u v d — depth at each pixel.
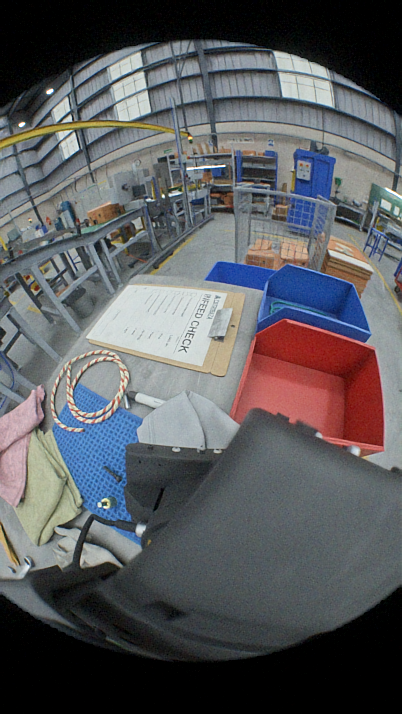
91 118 2.414
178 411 0.238
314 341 0.230
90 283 2.323
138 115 2.664
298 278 0.327
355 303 0.255
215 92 1.587
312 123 1.630
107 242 1.971
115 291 2.050
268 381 0.276
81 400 0.292
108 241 1.975
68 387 0.307
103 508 0.181
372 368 0.177
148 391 0.296
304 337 0.234
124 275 2.272
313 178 1.704
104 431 0.256
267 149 3.103
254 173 4.024
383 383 0.981
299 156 1.485
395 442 0.692
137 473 0.111
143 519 0.082
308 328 0.215
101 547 0.133
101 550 0.129
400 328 1.257
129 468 0.112
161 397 0.288
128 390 0.301
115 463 0.224
